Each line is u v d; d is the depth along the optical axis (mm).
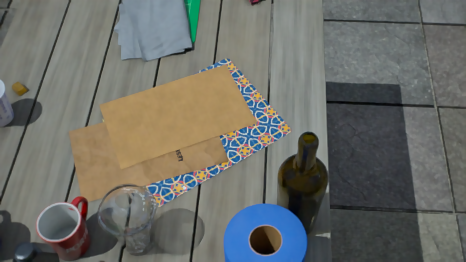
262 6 1448
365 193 1988
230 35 1388
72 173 1164
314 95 1276
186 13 1414
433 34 2437
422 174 2030
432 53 2373
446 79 2289
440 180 2015
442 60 2349
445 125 2155
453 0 2560
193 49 1362
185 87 1290
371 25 2474
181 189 1136
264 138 1207
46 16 1435
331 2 2563
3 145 1205
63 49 1367
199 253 1058
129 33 1376
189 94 1277
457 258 1844
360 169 2045
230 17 1425
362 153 2085
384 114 2189
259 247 945
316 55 1347
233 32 1394
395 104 2226
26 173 1164
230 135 1212
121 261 1052
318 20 1416
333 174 2034
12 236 1082
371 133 2137
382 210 1952
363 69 2326
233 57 1346
